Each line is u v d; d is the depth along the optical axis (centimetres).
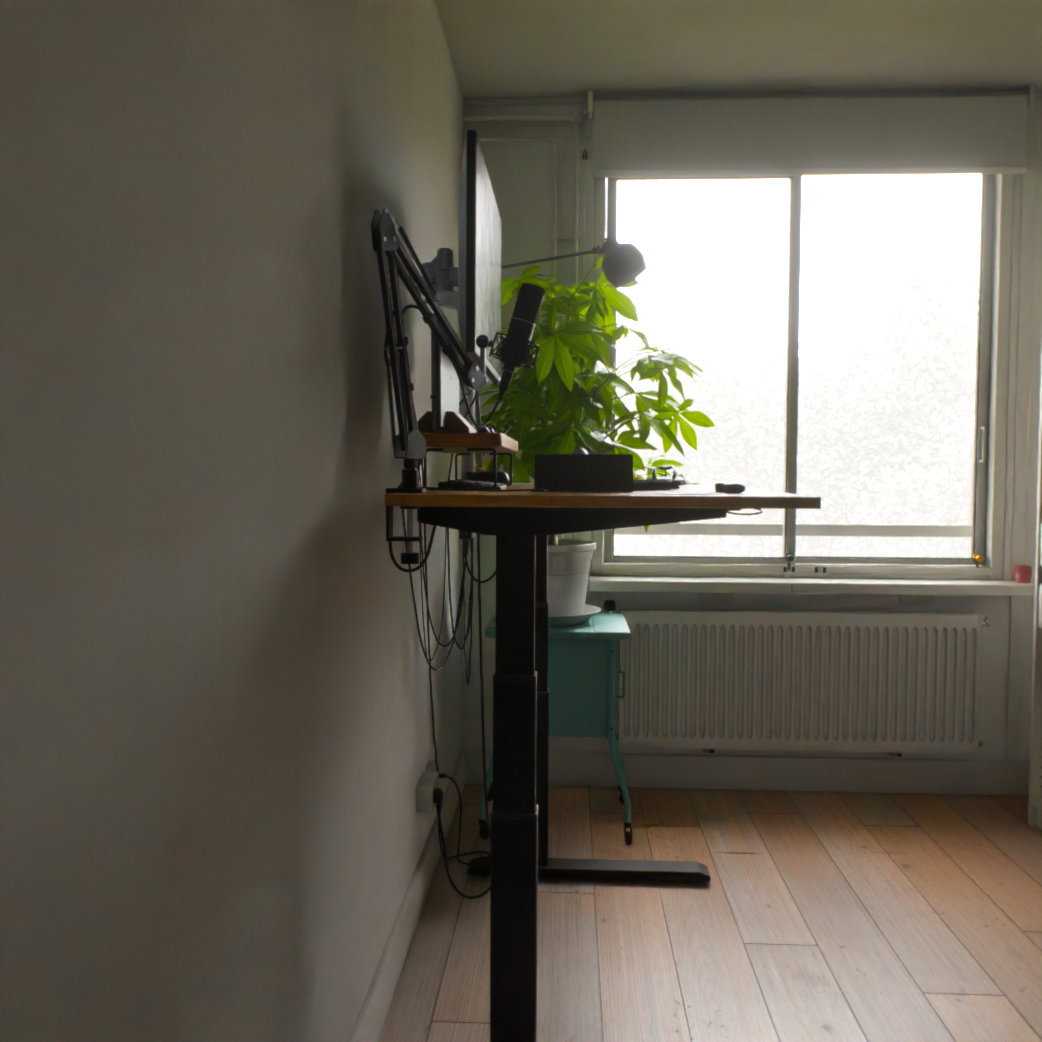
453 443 192.0
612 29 302.5
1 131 69.2
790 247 359.1
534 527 178.6
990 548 359.8
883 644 352.8
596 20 296.5
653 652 356.7
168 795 99.0
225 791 115.5
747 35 306.2
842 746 354.1
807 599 362.5
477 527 179.1
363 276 190.0
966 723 351.6
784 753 365.5
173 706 100.1
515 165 360.7
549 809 343.2
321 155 157.5
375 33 199.8
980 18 293.9
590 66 330.3
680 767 366.2
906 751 353.4
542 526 178.5
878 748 353.6
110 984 86.7
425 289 173.0
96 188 83.1
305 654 150.2
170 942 99.8
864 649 353.2
